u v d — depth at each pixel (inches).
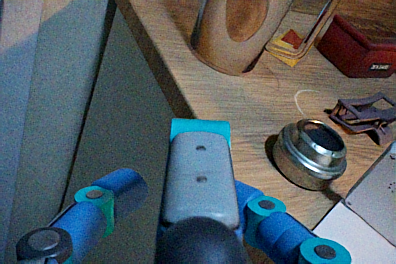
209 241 2.54
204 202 2.90
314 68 24.33
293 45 23.39
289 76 22.27
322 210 15.04
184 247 2.53
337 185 16.53
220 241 2.57
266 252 5.32
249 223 5.62
